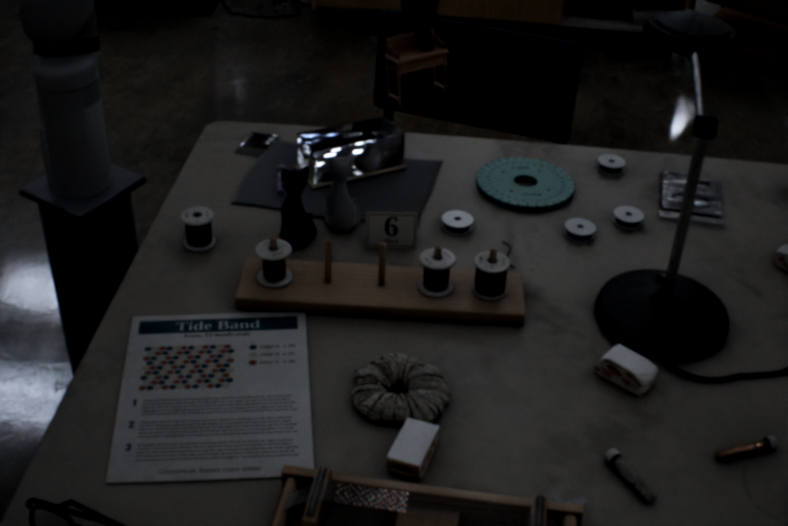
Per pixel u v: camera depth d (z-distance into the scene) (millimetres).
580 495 996
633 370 1122
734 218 1460
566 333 1215
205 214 1319
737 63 3902
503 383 1135
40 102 1342
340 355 1164
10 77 3518
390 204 1443
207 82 3513
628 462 1036
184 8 4052
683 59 3897
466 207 1450
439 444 1050
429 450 1019
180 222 1386
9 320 2349
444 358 1167
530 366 1161
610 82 3661
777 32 4062
